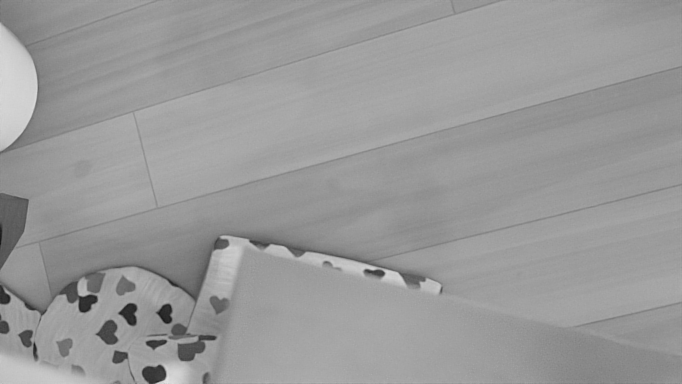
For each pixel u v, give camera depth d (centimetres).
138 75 41.0
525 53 36.0
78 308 41.8
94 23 41.5
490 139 36.6
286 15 38.9
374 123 38.0
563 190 35.8
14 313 42.9
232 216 39.9
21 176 42.9
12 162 43.0
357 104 38.1
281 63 39.0
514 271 36.5
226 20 39.7
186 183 40.5
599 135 35.3
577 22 35.4
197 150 40.3
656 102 34.6
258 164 39.5
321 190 38.7
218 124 40.0
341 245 38.5
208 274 39.2
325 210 38.7
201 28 40.0
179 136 40.5
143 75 40.9
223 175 40.0
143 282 40.8
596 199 35.4
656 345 34.9
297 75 38.9
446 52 37.0
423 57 37.2
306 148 38.8
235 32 39.6
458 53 36.8
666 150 34.5
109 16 41.3
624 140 35.0
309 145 38.8
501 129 36.4
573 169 35.6
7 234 13.1
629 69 34.8
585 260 35.6
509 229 36.5
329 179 38.6
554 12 35.6
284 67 39.0
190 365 36.4
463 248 37.0
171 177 40.7
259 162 39.5
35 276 42.8
